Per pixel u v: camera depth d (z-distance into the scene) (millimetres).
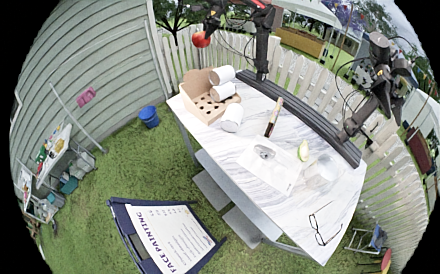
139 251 386
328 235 314
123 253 772
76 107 952
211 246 740
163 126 1779
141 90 1636
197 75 581
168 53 1524
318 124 575
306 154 471
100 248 716
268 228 889
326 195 408
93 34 598
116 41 904
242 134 574
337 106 826
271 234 858
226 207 1201
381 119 506
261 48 560
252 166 489
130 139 1637
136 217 457
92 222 874
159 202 705
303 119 617
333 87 774
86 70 819
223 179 1137
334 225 332
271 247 955
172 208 784
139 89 1603
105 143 1571
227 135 570
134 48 1145
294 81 1054
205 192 1278
